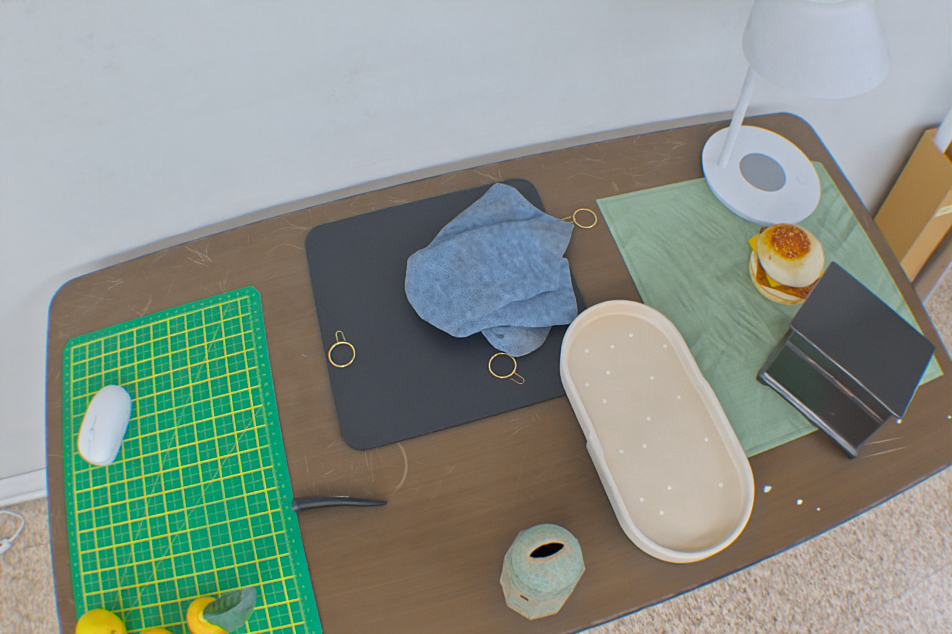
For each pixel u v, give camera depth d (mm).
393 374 828
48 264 920
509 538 741
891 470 772
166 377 824
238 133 863
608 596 710
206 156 875
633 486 752
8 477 1390
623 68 969
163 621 679
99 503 741
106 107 746
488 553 733
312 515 749
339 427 800
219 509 746
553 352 844
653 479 756
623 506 723
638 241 927
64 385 814
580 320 832
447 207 948
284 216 945
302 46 784
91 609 677
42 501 1468
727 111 1109
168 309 872
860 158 1342
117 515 735
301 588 707
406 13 791
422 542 738
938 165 1242
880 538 1452
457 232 897
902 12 982
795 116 1062
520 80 938
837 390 732
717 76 1030
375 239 921
